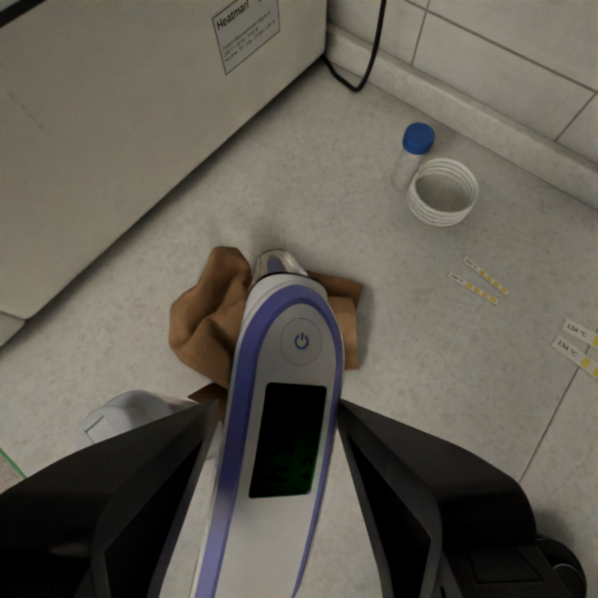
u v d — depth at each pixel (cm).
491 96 40.7
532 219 41.0
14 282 30.5
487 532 6.5
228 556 11.3
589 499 31.2
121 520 6.8
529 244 39.8
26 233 28.7
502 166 43.5
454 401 33.9
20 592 5.5
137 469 7.4
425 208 38.0
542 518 30.6
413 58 43.2
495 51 37.0
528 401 34.0
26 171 26.0
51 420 33.1
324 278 37.4
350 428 12.2
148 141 33.0
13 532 5.8
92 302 37.2
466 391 34.3
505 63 37.3
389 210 41.2
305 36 41.9
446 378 34.7
